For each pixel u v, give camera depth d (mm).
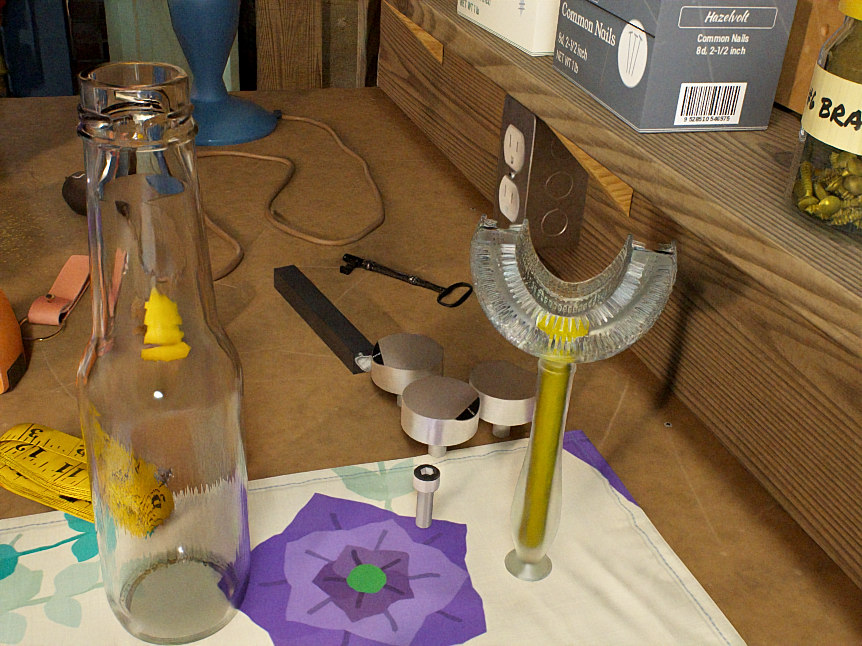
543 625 430
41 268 702
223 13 929
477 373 544
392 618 428
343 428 553
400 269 737
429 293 705
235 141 957
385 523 483
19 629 410
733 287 532
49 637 407
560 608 440
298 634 417
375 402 578
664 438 564
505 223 711
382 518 486
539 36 541
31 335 620
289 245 762
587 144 457
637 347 639
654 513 504
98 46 3659
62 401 559
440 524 485
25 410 549
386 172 917
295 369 604
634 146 419
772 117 469
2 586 430
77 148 923
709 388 565
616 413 583
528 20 543
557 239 697
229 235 759
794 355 489
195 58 954
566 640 423
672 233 585
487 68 564
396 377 546
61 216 784
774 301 500
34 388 569
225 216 804
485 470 526
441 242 785
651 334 621
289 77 2327
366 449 537
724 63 425
